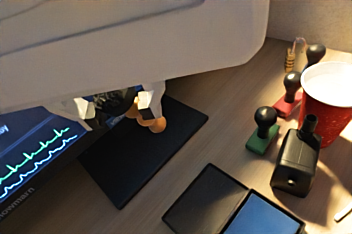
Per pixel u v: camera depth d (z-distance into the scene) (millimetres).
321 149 296
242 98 400
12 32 90
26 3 67
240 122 363
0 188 234
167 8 87
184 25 91
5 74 105
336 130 253
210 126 373
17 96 118
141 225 286
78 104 157
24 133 229
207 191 293
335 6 382
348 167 270
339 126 246
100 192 337
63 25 89
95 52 99
